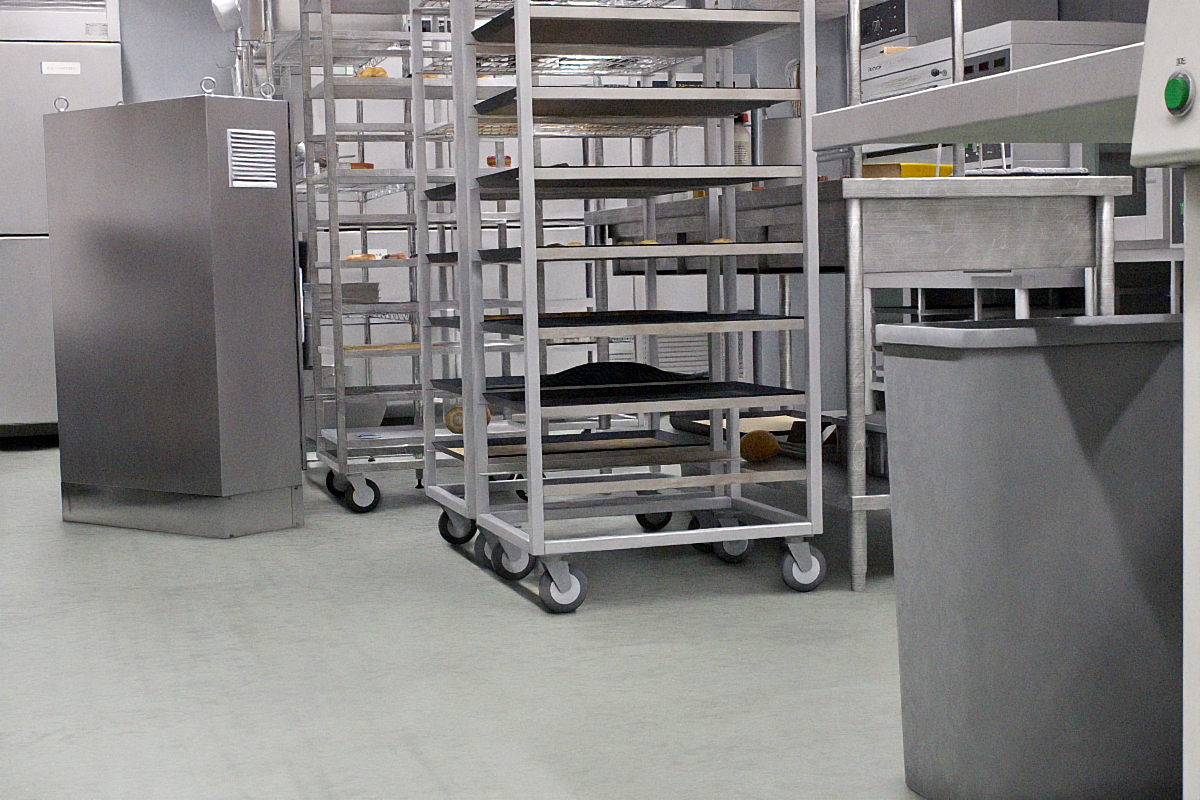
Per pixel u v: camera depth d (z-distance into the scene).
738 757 2.400
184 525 4.611
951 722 2.111
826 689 2.771
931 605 2.137
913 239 3.606
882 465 3.841
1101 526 2.069
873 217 3.575
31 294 6.945
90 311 4.788
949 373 2.049
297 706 2.746
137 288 4.655
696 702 2.709
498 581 3.809
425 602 3.587
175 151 4.516
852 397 3.554
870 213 3.572
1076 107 1.717
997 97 1.840
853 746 2.441
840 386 8.019
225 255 4.492
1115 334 2.040
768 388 3.766
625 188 3.849
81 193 4.772
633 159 6.072
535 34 3.604
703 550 4.111
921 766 2.196
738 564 3.950
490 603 3.559
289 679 2.931
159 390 4.631
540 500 3.376
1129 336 2.046
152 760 2.458
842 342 8.007
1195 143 1.387
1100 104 1.690
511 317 3.994
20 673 3.027
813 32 3.482
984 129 2.085
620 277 7.683
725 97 3.459
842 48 7.907
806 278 3.523
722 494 4.084
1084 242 3.728
